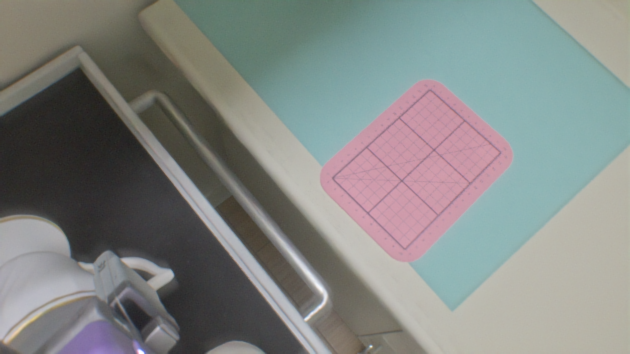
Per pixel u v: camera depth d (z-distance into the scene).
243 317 0.489
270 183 0.921
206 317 0.487
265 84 0.558
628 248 0.523
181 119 0.608
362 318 1.039
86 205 0.514
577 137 0.559
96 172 0.526
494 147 0.547
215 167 0.593
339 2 0.597
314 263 1.083
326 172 0.527
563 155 0.552
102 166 0.528
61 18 0.531
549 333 0.492
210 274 0.500
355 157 0.534
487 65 0.582
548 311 0.499
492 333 0.489
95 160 0.530
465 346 0.484
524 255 0.515
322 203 0.520
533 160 0.548
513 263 0.512
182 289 0.494
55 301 0.259
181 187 0.527
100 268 0.261
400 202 0.522
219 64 0.563
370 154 0.536
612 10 0.616
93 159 0.530
